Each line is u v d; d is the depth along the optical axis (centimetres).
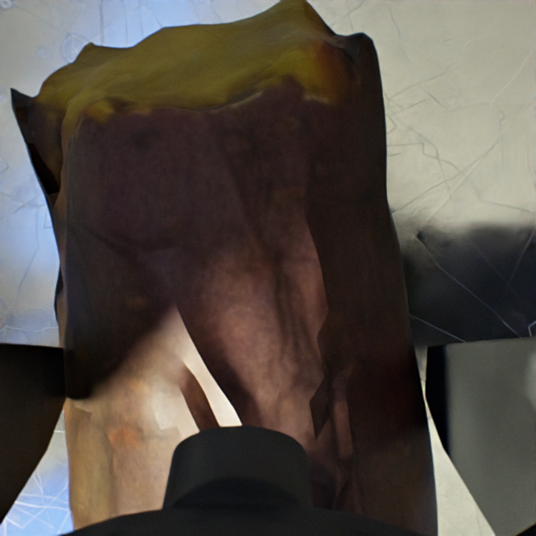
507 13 16.6
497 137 16.9
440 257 17.2
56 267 18.3
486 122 16.9
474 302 17.2
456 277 17.2
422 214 17.2
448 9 16.7
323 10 17.0
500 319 17.2
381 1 16.9
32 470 13.2
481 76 16.8
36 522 19.0
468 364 12.7
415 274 17.3
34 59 17.9
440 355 14.1
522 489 11.1
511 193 16.9
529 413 10.8
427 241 17.2
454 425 13.4
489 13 16.6
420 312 17.4
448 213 17.1
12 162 18.2
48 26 17.8
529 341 10.8
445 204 17.1
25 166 18.2
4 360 12.1
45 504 18.9
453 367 13.3
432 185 17.1
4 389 12.1
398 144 17.1
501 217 17.0
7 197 18.3
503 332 17.2
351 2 17.0
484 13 16.6
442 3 16.7
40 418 13.5
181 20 17.4
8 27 17.9
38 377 13.3
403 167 17.1
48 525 18.9
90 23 17.7
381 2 16.9
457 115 16.9
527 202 16.9
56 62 17.8
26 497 18.9
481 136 16.9
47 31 17.8
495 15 16.6
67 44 17.8
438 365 14.2
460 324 17.3
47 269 18.3
